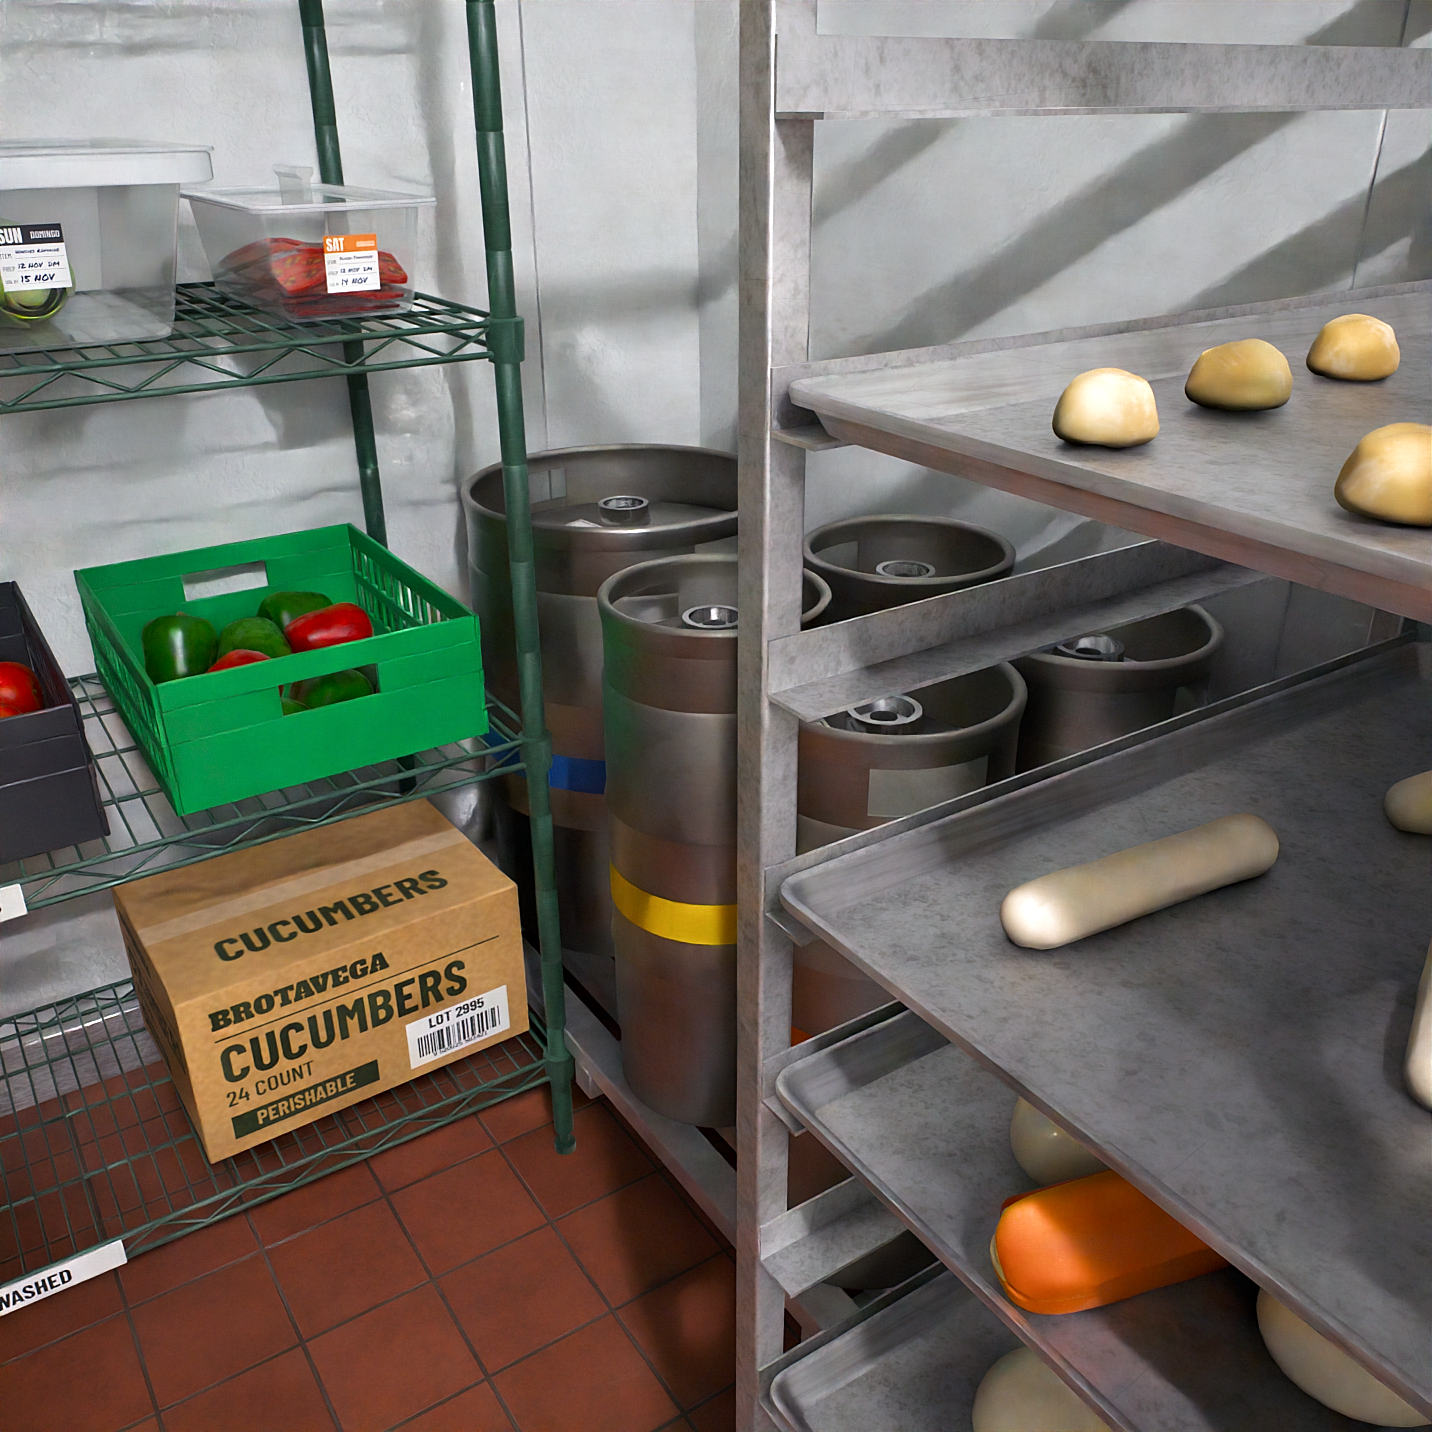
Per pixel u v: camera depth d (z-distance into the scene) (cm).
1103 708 111.7
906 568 143.2
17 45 132.6
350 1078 150.3
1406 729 95.6
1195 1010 66.4
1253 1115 59.6
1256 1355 64.2
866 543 150.3
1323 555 39.5
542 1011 163.3
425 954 150.2
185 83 142.1
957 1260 66.6
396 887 154.1
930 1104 80.3
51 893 166.6
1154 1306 66.8
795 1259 87.1
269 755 128.0
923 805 102.9
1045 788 83.4
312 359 160.3
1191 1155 57.4
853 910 74.8
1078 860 79.5
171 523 158.1
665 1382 136.9
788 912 74.9
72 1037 174.8
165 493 156.5
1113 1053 63.5
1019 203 133.4
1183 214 117.9
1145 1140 58.2
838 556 174.1
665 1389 136.2
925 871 78.0
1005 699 111.0
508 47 159.6
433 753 190.4
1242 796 86.6
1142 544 81.6
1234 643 124.7
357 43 150.1
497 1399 135.2
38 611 153.4
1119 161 122.2
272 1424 132.9
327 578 165.8
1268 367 62.5
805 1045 81.3
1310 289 109.6
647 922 133.4
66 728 116.3
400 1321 144.0
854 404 56.5
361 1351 140.6
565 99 165.9
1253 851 75.8
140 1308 145.8
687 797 124.6
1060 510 139.1
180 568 155.2
